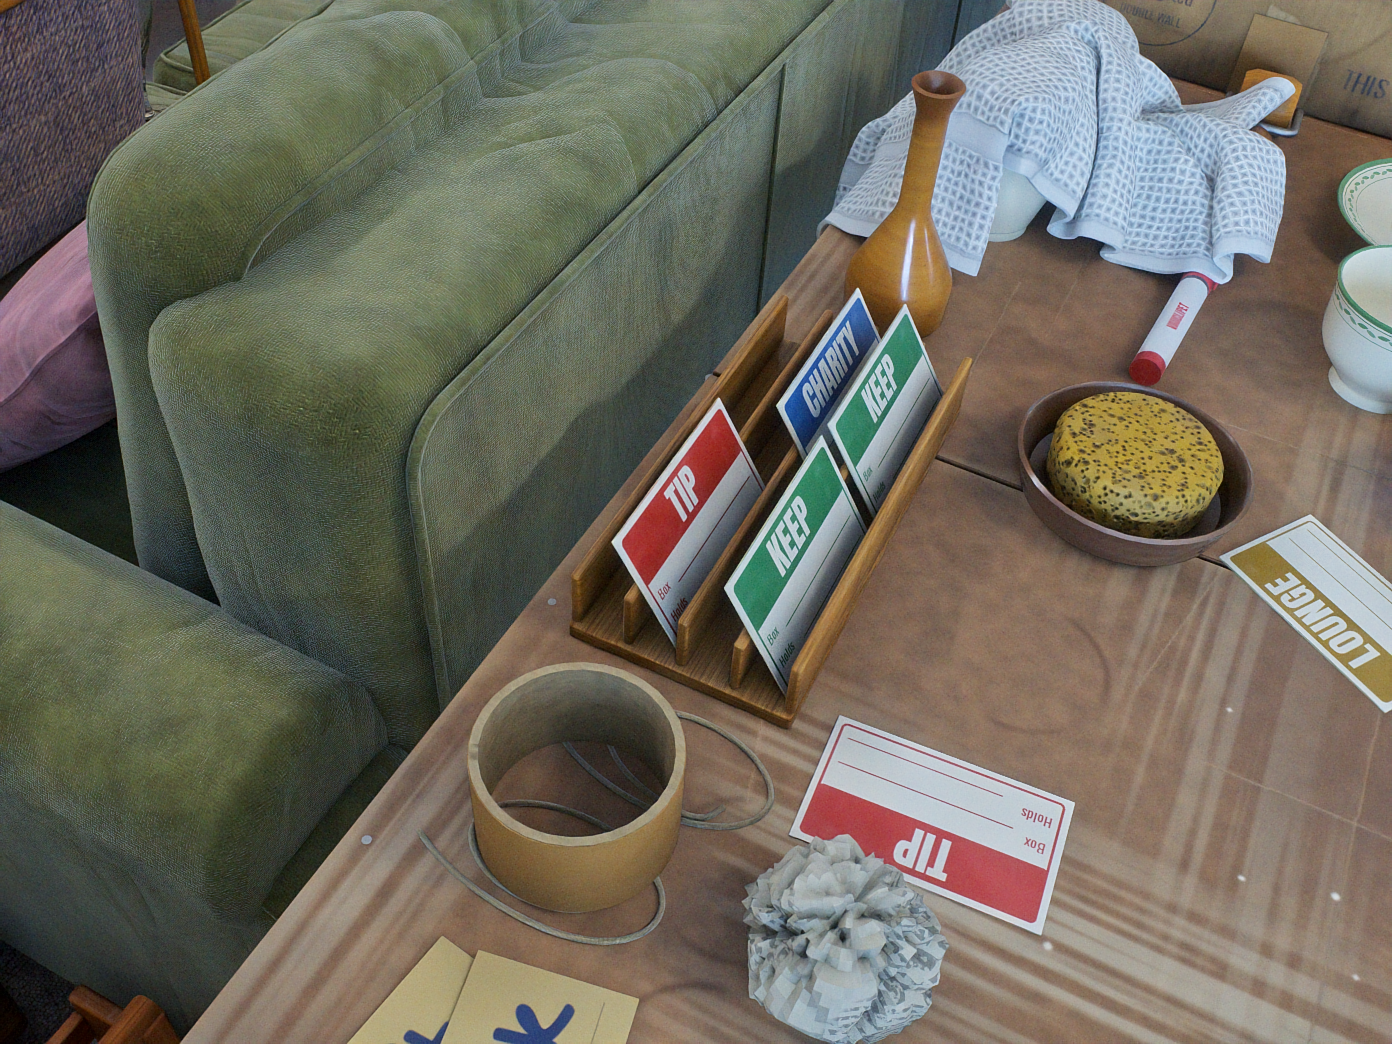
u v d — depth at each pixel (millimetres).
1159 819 532
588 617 577
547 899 483
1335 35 879
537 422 734
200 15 2443
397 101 708
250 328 621
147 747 682
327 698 708
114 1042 788
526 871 473
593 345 764
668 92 792
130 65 1179
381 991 468
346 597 685
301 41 703
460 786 525
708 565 585
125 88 1185
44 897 894
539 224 697
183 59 1489
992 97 724
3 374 845
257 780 672
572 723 530
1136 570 624
